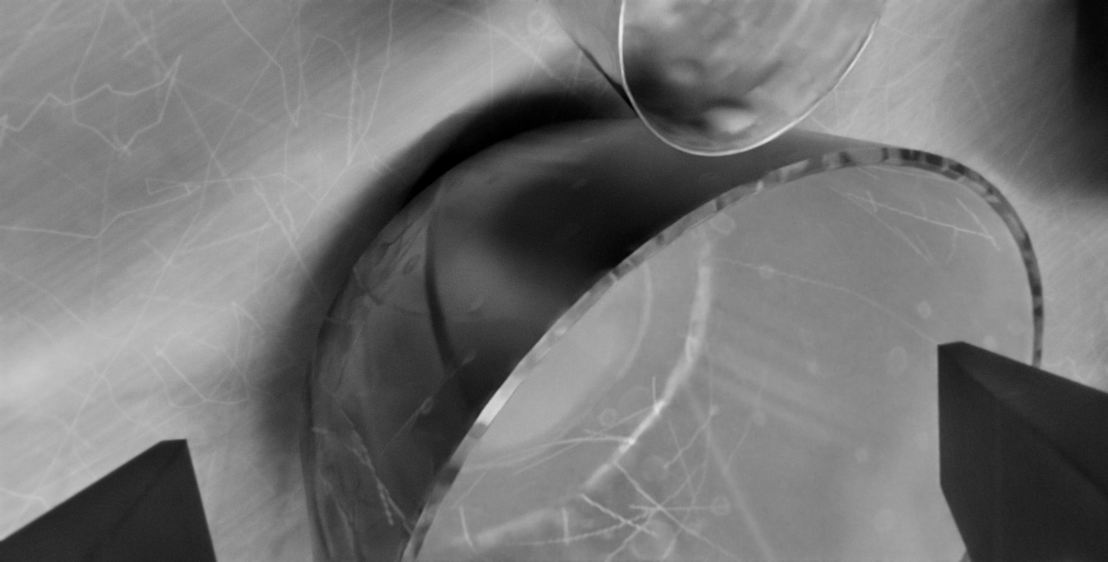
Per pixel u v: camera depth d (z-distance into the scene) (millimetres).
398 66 294
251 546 327
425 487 237
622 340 342
